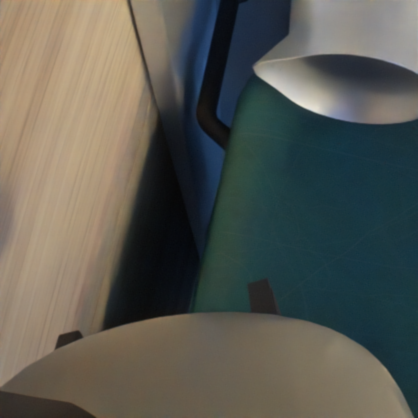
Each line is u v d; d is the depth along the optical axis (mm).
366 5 280
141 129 377
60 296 269
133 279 436
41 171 223
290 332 94
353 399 81
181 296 774
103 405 78
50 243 245
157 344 90
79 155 265
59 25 216
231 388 79
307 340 93
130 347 91
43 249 238
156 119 417
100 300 346
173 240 606
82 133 264
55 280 259
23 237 215
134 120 355
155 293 551
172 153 475
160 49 325
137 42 329
